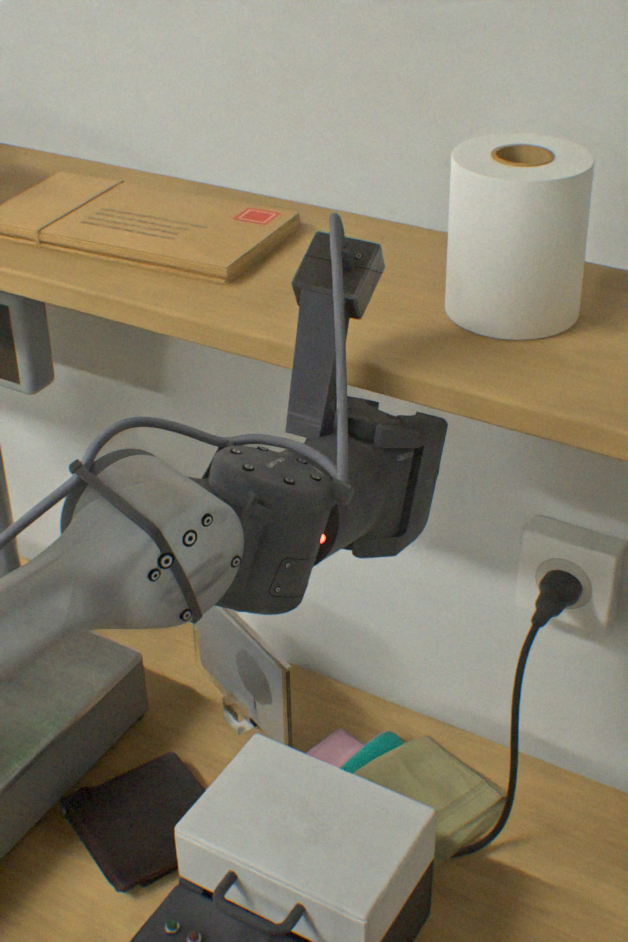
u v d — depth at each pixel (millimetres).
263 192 1074
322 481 651
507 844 1112
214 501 586
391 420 784
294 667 1313
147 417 653
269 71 1014
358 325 818
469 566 1152
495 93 922
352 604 1256
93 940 1036
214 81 1046
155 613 584
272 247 923
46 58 1128
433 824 978
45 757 1107
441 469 1116
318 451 676
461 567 1158
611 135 891
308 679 1297
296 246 927
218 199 973
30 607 558
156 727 1243
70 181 1014
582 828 1124
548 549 1060
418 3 919
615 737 1158
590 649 1124
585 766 1195
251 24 1001
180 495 580
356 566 1228
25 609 556
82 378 1306
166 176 1056
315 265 740
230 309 841
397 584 1210
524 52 895
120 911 1060
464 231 777
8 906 1066
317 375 746
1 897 1073
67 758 1138
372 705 1263
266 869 930
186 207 961
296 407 756
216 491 639
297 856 940
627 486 1023
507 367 767
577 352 781
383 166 1001
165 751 1216
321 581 1263
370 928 908
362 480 720
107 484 596
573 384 748
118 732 1204
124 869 1070
